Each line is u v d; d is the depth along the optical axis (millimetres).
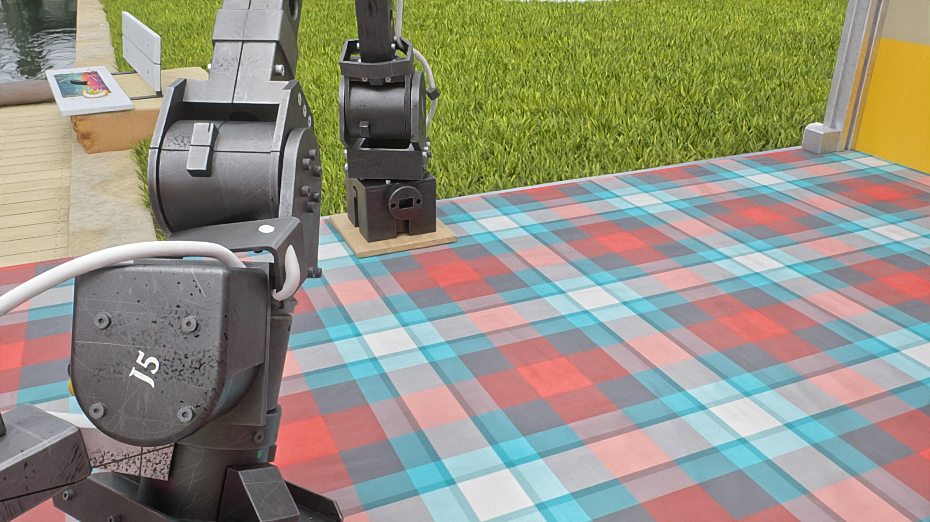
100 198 2935
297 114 381
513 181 2599
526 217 969
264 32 392
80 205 2867
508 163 2683
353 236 885
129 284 293
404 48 810
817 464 544
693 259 858
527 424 584
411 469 536
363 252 850
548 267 836
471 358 668
